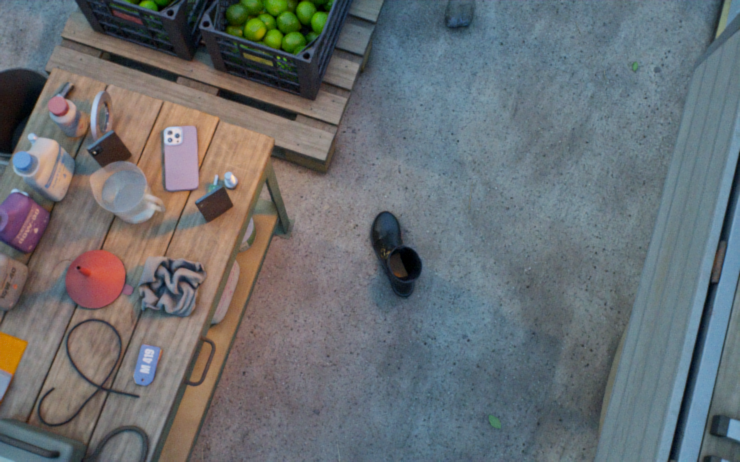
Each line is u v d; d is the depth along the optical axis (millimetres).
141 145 2107
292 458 2694
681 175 2323
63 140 2106
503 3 3119
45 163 1922
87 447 1924
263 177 2231
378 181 2933
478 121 2997
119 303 2006
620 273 2873
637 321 2275
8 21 3054
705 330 1943
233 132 2121
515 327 2816
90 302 1985
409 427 2727
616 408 2210
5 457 1797
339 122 2851
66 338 1983
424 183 2935
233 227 2059
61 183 2018
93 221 2055
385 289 2839
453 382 2765
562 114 3012
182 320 1999
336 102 2852
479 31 3088
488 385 2766
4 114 2862
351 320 2810
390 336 2799
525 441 2724
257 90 2857
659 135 3003
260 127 2823
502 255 2877
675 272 2127
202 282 2015
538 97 3027
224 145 2112
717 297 1944
